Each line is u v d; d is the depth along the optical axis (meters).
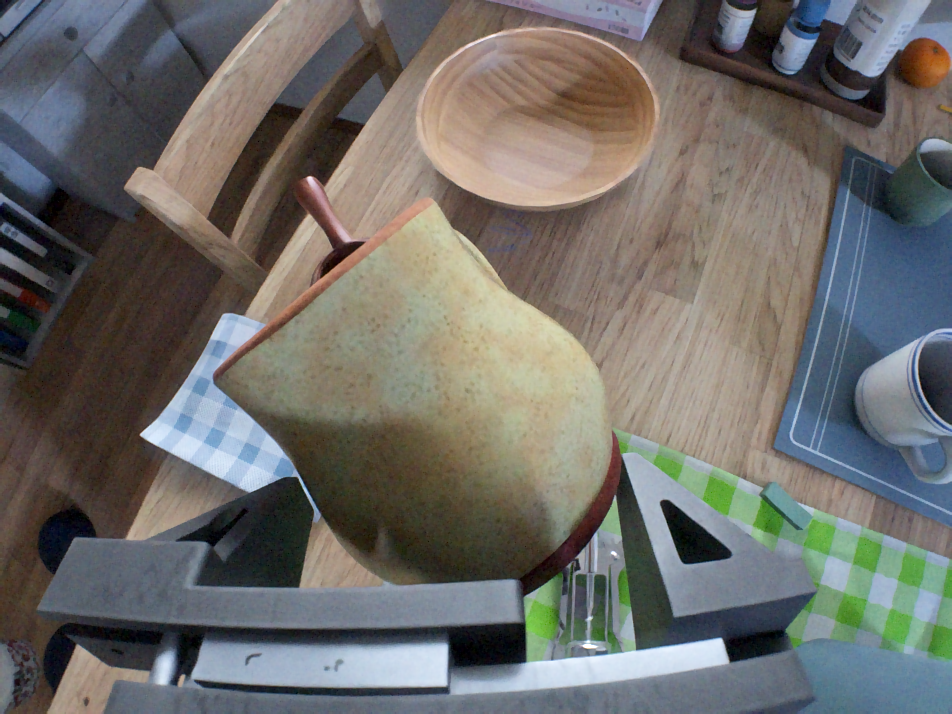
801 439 0.409
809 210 0.485
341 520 0.108
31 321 1.365
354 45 1.147
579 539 0.110
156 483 0.459
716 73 0.557
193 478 0.457
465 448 0.098
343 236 0.465
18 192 1.409
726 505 0.401
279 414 0.100
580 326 0.469
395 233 0.096
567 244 0.498
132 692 0.062
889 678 0.225
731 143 0.521
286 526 0.119
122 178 1.376
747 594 0.093
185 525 0.104
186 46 1.409
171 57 1.355
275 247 1.404
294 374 0.094
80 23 1.057
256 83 0.563
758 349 0.444
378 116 0.581
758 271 0.469
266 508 0.112
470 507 0.097
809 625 0.361
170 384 1.296
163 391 1.292
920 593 0.354
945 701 0.181
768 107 0.534
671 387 0.441
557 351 0.115
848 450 0.401
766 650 0.099
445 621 0.071
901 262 0.452
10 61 0.945
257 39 0.534
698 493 0.407
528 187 0.515
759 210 0.491
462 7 0.636
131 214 1.477
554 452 0.104
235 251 0.591
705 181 0.508
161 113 1.410
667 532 0.107
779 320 0.451
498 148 0.536
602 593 0.390
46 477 1.243
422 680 0.067
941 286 0.438
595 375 0.122
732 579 0.096
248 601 0.075
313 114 0.663
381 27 0.685
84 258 1.463
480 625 0.071
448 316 0.101
